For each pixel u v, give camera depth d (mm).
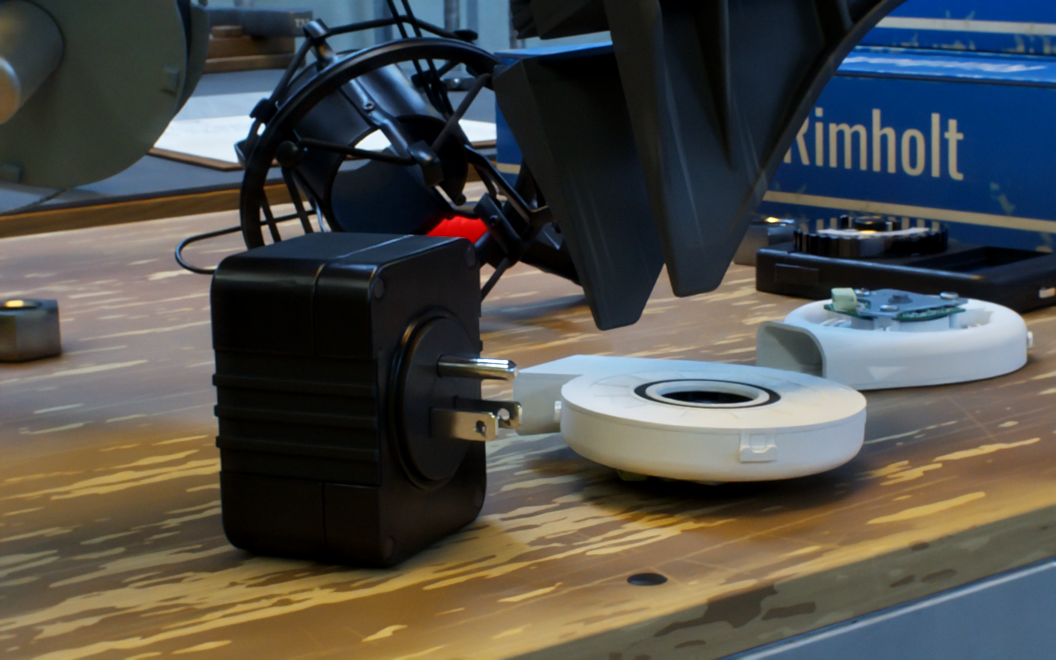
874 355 686
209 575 512
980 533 540
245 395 515
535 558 520
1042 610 556
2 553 533
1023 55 1059
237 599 494
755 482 583
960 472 587
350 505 507
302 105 752
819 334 686
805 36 594
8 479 604
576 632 466
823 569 508
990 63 1004
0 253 1020
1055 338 761
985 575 543
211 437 649
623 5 565
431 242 530
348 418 503
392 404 506
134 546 537
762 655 497
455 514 540
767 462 550
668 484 584
